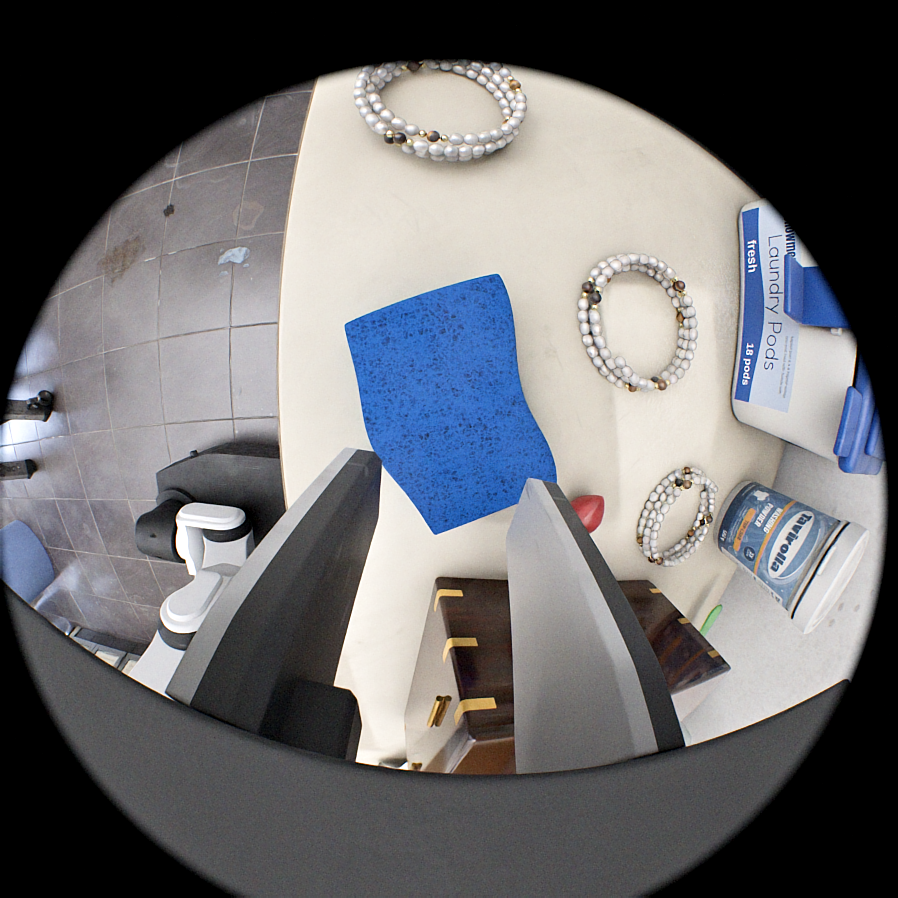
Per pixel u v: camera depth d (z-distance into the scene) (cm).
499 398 12.1
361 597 18.7
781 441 19.0
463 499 13.8
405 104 7.3
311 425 14.1
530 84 6.8
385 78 6.1
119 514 91.1
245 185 54.1
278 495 83.1
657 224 11.0
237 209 57.6
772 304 10.5
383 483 15.8
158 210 49.2
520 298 12.8
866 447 7.0
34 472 72.2
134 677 29.8
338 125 7.5
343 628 5.2
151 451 84.7
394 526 17.0
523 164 9.5
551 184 10.1
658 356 14.6
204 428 86.0
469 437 12.7
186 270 62.5
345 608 5.2
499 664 13.1
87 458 78.5
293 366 12.7
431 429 12.3
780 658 18.4
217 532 67.1
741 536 18.1
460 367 11.4
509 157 9.3
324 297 11.6
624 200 10.4
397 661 21.8
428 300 10.2
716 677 12.8
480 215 10.7
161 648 36.6
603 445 16.6
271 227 63.2
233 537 68.9
